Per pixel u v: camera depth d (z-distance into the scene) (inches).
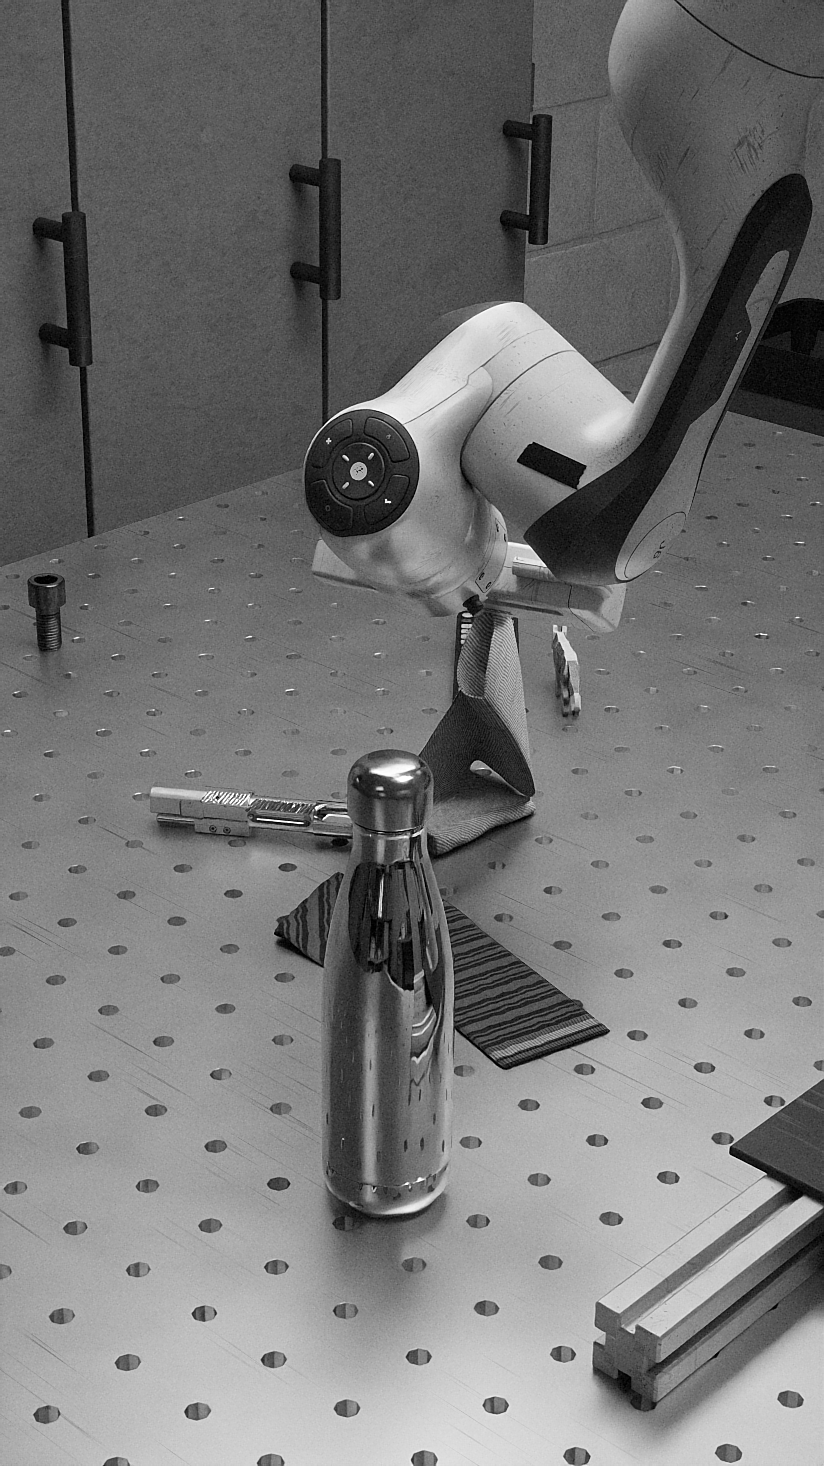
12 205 84.41
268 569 82.38
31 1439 43.32
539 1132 52.24
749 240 47.33
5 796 66.52
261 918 60.56
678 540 85.48
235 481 97.11
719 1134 52.37
